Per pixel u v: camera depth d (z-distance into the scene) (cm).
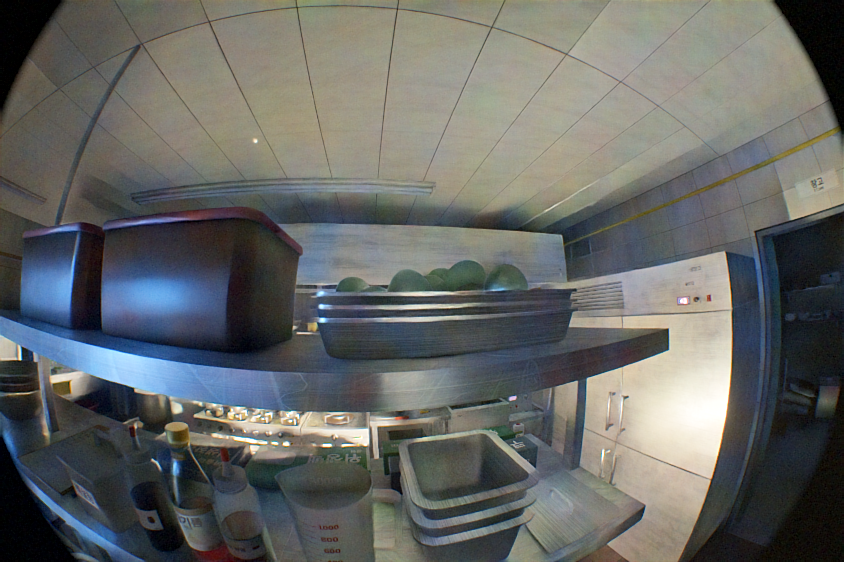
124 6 21.6
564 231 270.0
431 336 27.4
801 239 98.4
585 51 61.6
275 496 35.0
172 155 102.3
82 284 20.6
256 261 28.6
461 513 21.9
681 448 67.6
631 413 102.5
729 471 51.0
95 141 65.4
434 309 27.5
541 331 30.1
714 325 65.4
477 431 38.8
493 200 199.1
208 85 68.0
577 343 28.8
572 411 44.2
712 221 106.1
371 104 96.4
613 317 125.3
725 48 32.7
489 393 22.1
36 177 55.0
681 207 130.1
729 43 29.7
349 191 167.0
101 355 14.8
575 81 76.7
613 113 89.3
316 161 136.7
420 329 27.1
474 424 206.8
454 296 28.1
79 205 112.5
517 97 90.8
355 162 141.6
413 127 113.4
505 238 210.6
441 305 27.0
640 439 92.3
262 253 30.2
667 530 54.3
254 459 40.1
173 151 99.4
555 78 77.4
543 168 146.8
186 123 83.6
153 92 59.3
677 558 39.6
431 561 20.7
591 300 144.4
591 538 21.7
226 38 51.6
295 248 41.7
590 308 144.7
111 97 49.5
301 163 136.8
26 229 85.0
